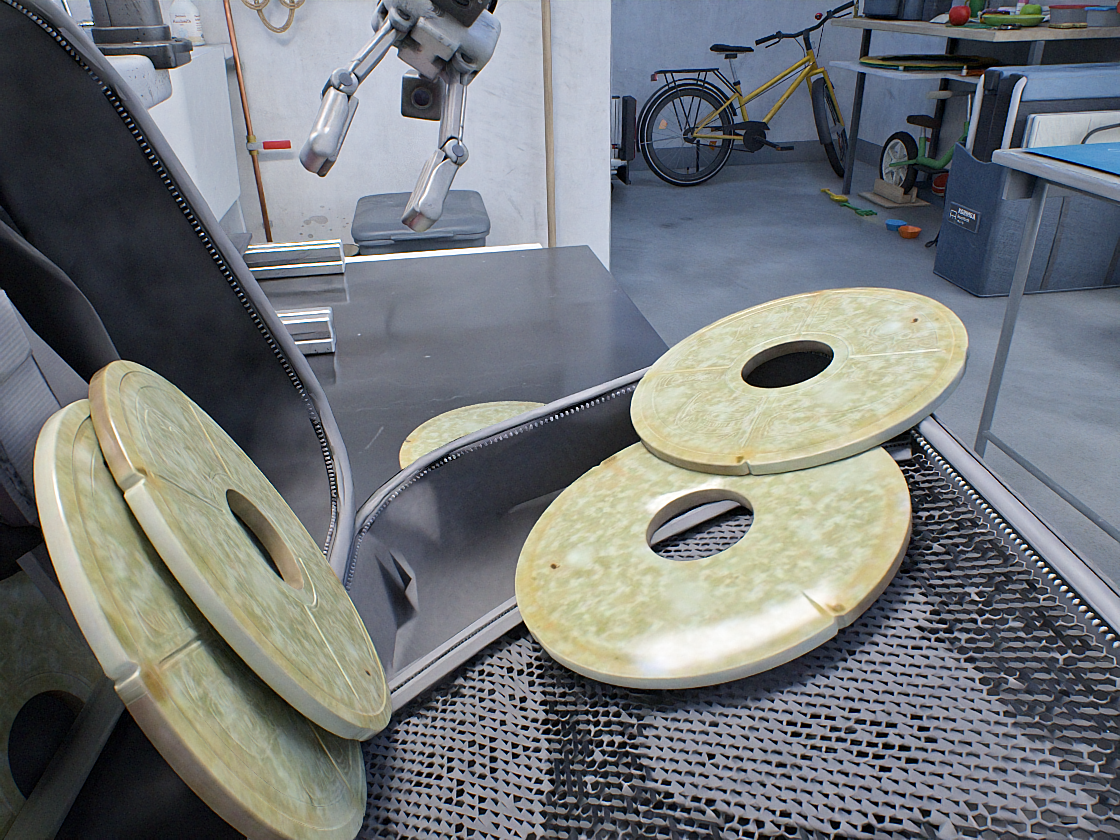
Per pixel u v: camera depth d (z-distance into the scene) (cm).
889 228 361.7
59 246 32.7
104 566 16.8
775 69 470.9
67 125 30.9
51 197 32.3
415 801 23.4
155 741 15.8
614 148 404.1
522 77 226.1
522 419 38.8
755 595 24.1
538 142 234.4
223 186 193.6
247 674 20.3
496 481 39.9
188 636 18.4
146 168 32.4
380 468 52.9
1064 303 279.8
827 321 35.1
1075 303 279.5
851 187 436.1
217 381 36.4
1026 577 22.3
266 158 224.9
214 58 189.8
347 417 59.2
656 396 35.0
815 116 431.4
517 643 27.6
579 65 227.1
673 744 22.0
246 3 202.7
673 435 31.9
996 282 283.2
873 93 474.8
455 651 27.8
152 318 34.7
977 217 279.6
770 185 444.0
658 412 33.8
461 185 236.2
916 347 31.0
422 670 27.6
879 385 29.8
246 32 211.0
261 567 22.7
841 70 477.1
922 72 340.9
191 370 36.0
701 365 35.8
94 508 17.7
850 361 31.8
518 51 223.1
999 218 273.1
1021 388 224.0
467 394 62.1
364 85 220.8
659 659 23.3
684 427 32.0
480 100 227.0
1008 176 152.1
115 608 16.2
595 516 30.3
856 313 34.8
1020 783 18.1
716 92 433.4
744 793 20.1
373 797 24.1
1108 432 201.9
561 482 40.0
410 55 40.7
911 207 396.8
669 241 354.6
